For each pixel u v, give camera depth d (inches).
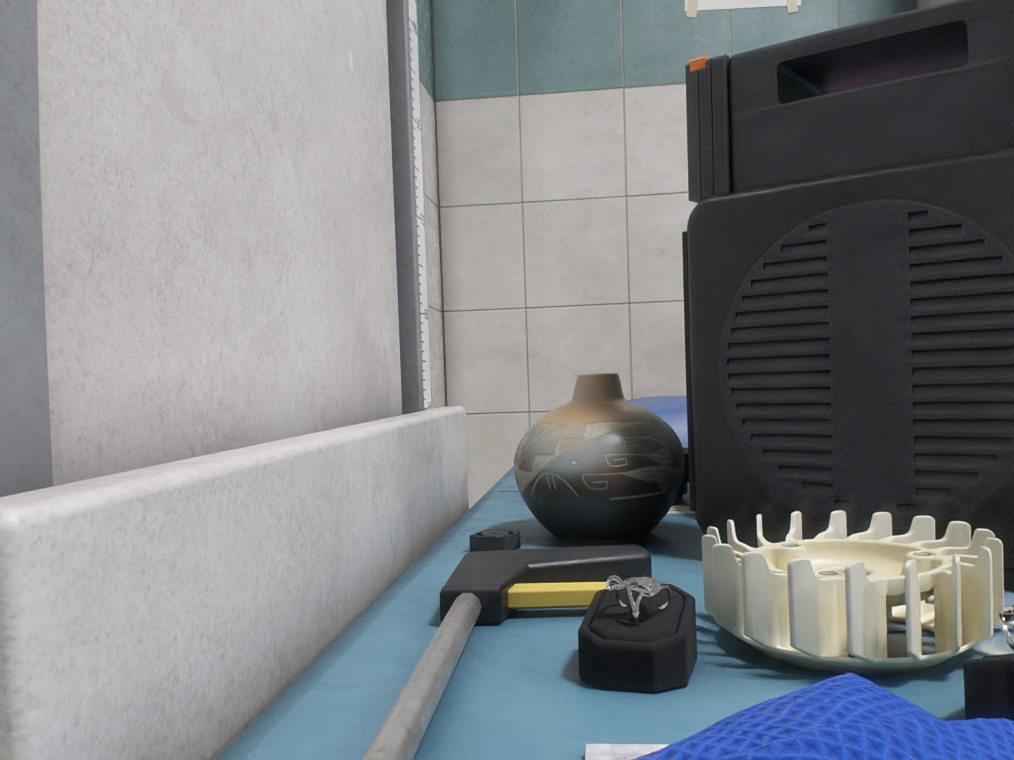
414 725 12.35
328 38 28.24
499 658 16.96
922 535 18.49
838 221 22.27
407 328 37.38
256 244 21.84
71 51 14.35
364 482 23.32
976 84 20.70
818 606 15.23
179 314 17.81
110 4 15.55
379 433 25.00
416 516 29.35
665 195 69.27
